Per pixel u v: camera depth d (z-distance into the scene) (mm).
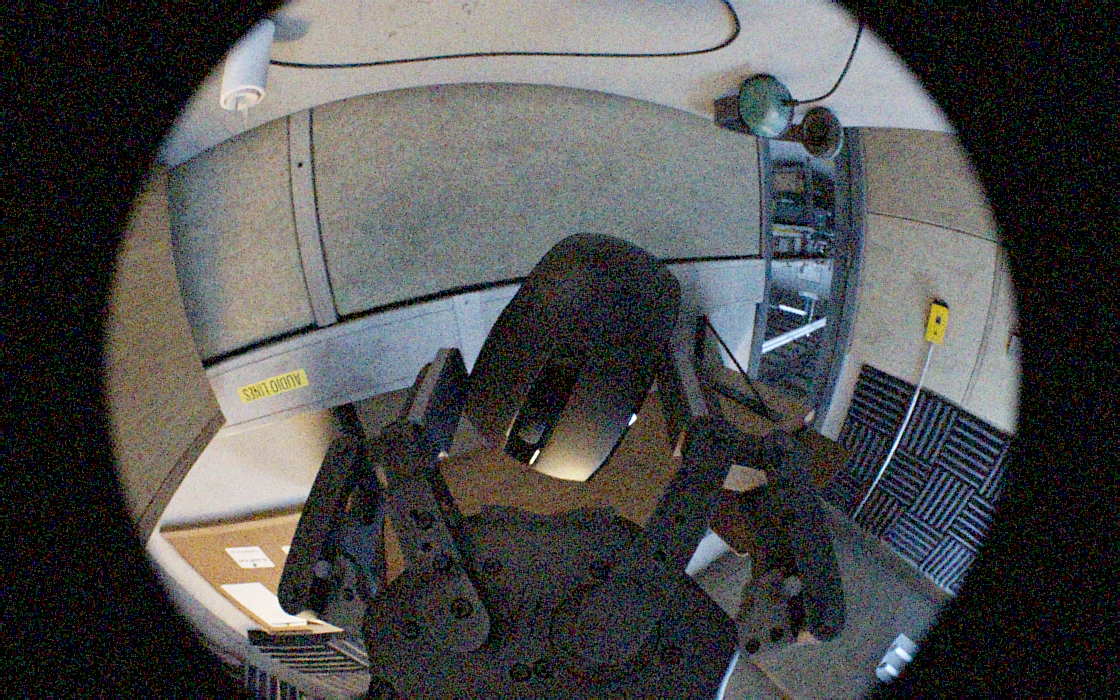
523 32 171
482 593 50
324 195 253
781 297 8971
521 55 208
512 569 57
